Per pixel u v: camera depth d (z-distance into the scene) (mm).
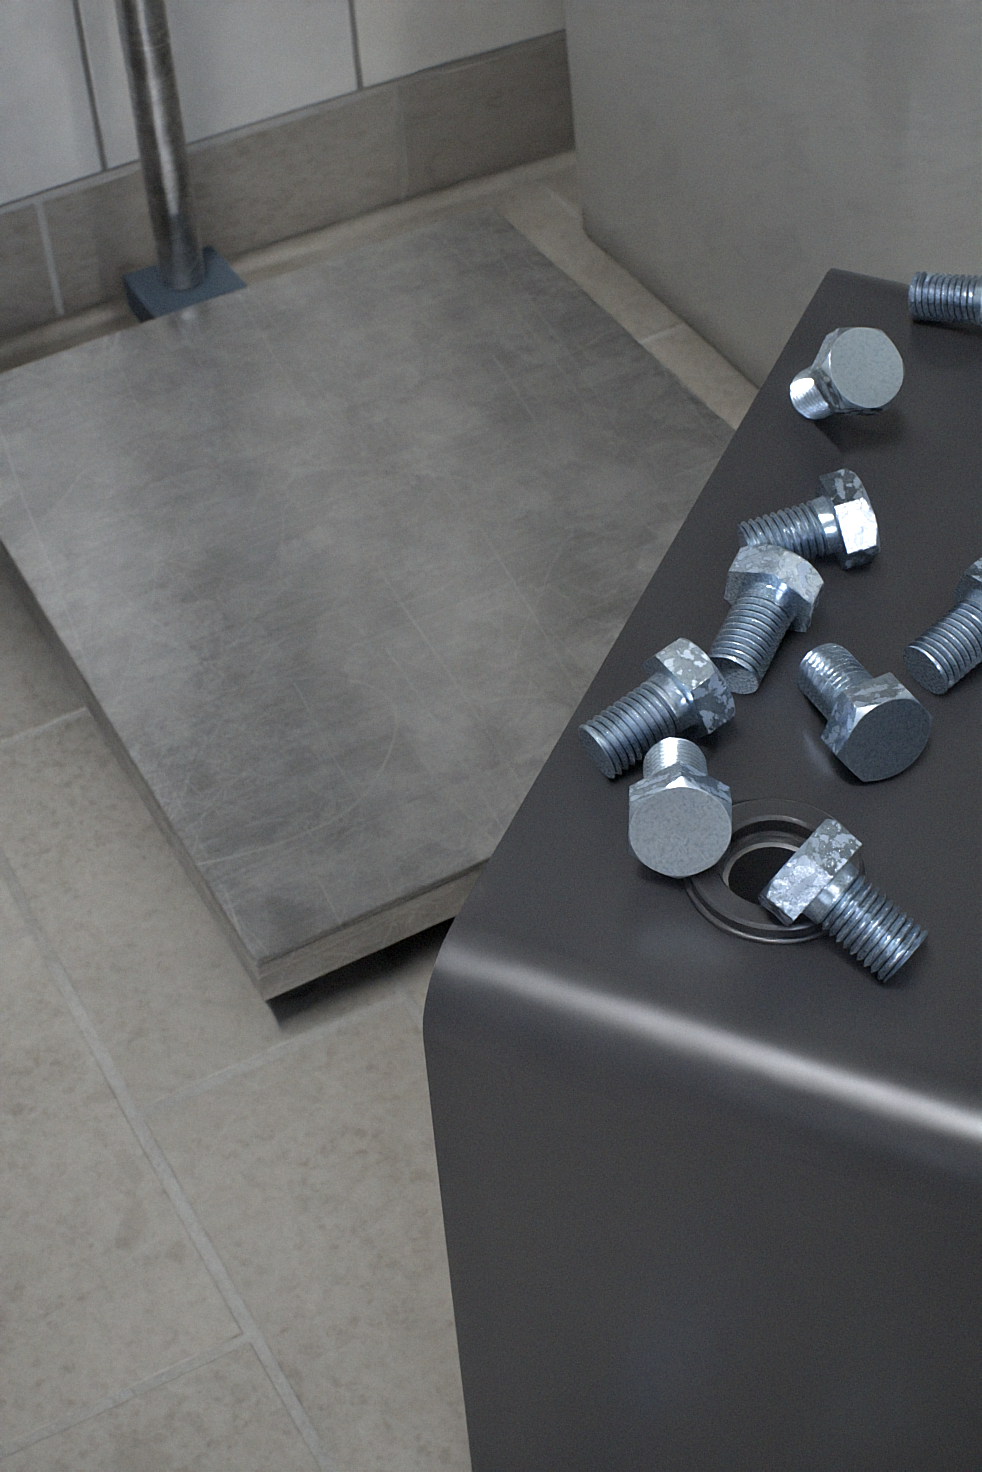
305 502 1244
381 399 1311
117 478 1270
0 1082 1060
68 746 1225
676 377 1311
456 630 1160
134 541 1228
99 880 1152
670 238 1446
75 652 1164
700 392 1429
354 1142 1025
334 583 1193
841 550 693
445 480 1251
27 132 1405
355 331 1364
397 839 1056
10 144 1404
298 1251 984
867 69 1142
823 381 720
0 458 1291
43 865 1162
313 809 1073
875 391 720
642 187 1451
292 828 1065
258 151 1506
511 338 1349
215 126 1475
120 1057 1068
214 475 1267
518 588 1182
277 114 1494
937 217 1162
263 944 1014
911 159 1145
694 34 1295
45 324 1511
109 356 1360
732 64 1270
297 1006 1085
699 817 592
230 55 1443
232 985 1097
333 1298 965
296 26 1454
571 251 1558
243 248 1555
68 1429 923
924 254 1184
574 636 1152
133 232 1499
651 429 1276
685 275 1450
